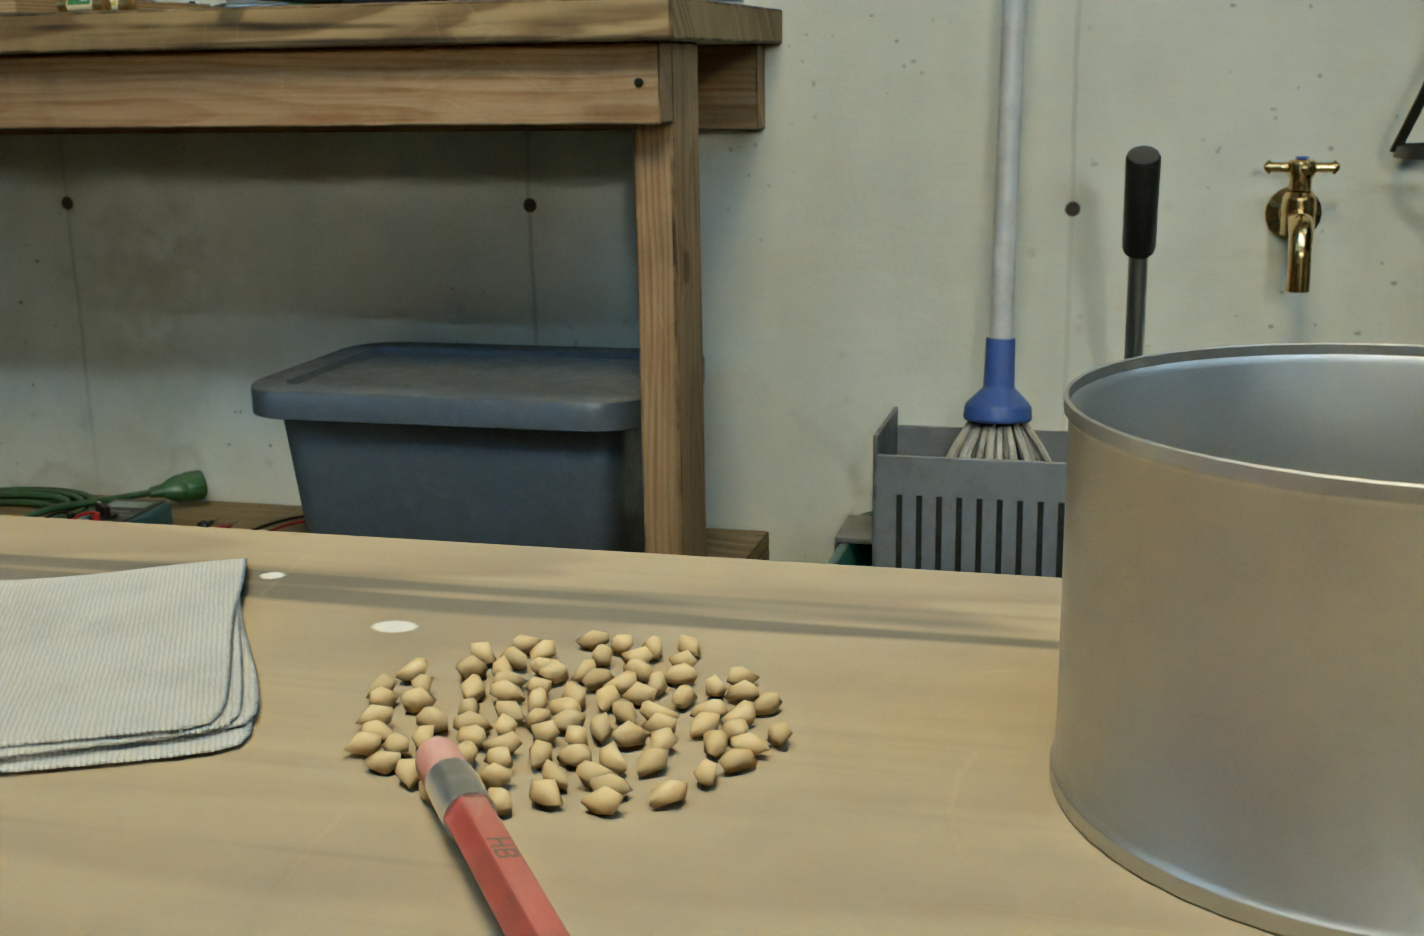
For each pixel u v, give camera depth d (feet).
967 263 5.802
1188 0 5.412
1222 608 0.668
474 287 6.276
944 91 5.674
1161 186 5.579
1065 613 0.789
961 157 5.716
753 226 5.955
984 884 0.723
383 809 0.805
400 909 0.709
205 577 1.128
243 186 6.405
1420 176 5.375
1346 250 5.487
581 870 0.741
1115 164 5.597
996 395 5.433
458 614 1.089
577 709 0.902
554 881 0.731
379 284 6.369
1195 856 0.700
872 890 0.719
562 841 0.769
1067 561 0.782
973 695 0.938
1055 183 5.661
